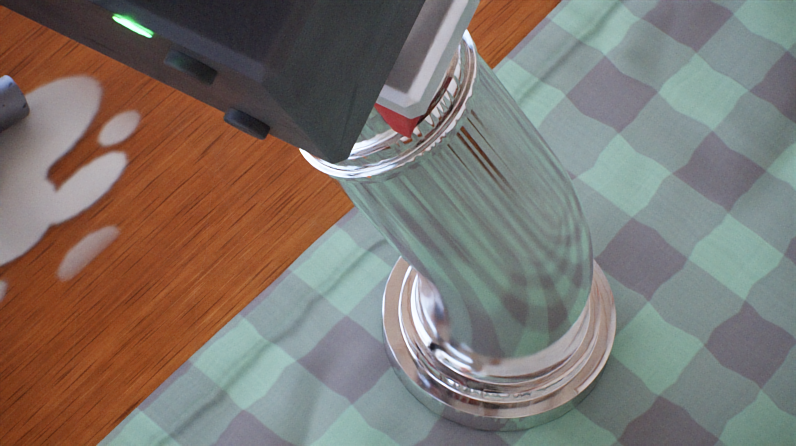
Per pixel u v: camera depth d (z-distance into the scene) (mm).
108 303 465
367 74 259
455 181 388
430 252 404
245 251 474
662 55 507
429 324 443
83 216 477
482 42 508
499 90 395
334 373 457
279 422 450
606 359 452
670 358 462
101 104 494
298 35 217
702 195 486
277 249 474
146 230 476
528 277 413
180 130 491
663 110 498
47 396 452
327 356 459
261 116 254
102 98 495
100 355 458
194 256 473
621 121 496
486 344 432
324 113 246
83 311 464
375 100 272
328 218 479
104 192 481
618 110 498
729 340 465
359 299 466
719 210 484
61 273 469
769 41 510
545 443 449
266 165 486
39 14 265
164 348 460
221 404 452
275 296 467
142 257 472
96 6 221
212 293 468
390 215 395
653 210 483
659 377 459
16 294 466
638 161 490
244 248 474
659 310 468
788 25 513
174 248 474
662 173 488
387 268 471
